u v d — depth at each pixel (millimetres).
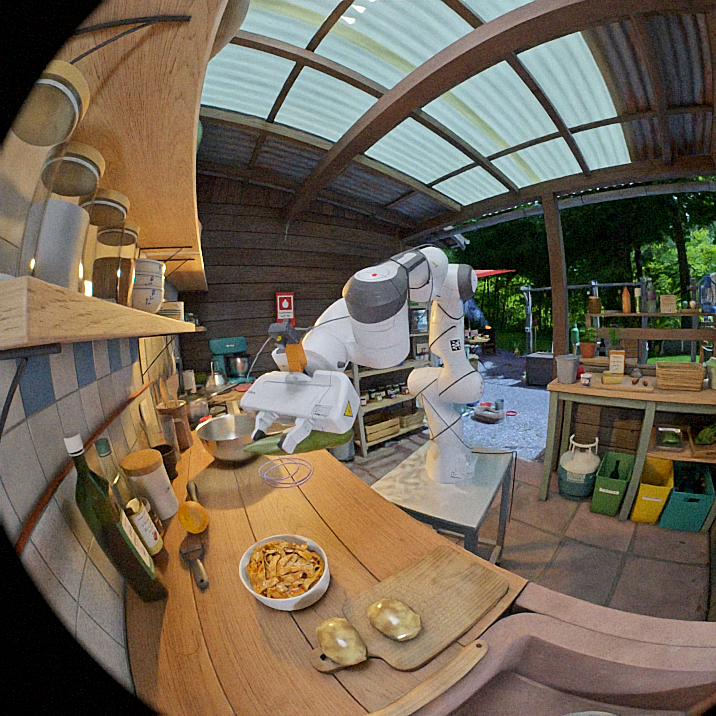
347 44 684
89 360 236
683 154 985
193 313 1564
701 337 1205
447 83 740
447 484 798
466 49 560
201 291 1605
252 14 349
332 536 398
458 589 270
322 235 2362
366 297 365
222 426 698
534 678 151
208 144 1127
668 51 359
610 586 693
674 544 752
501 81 916
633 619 139
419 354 3310
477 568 310
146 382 617
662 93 572
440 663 150
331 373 347
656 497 996
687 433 1119
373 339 409
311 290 2319
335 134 1381
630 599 564
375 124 988
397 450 2509
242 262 1842
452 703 95
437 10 523
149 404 610
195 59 103
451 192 2207
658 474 1236
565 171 1656
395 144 1538
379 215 2476
